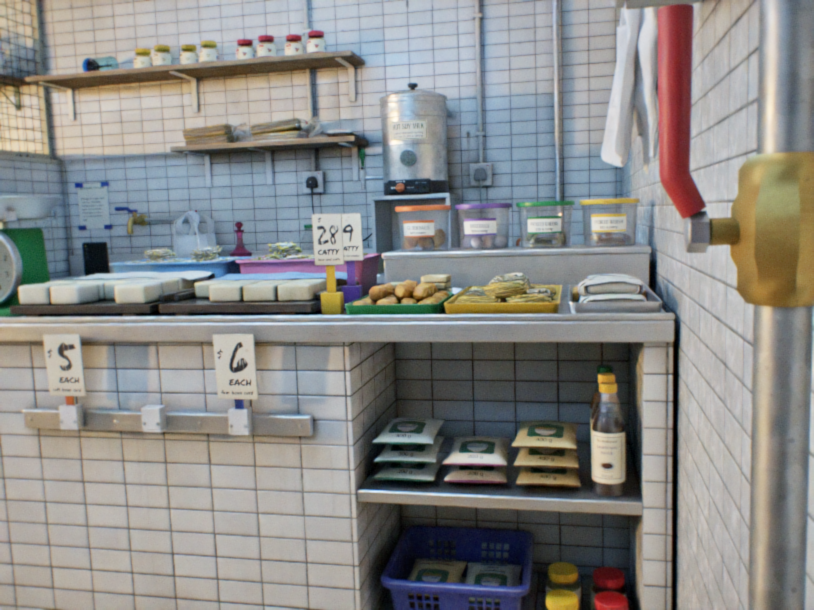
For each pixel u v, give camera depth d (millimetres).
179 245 3199
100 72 3118
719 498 984
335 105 3141
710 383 1042
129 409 1602
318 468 1527
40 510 1681
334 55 2904
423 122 2798
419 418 1636
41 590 1706
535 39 2943
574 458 1488
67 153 3428
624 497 1439
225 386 1503
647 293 1589
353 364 1512
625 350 1743
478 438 1593
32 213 1759
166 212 3361
